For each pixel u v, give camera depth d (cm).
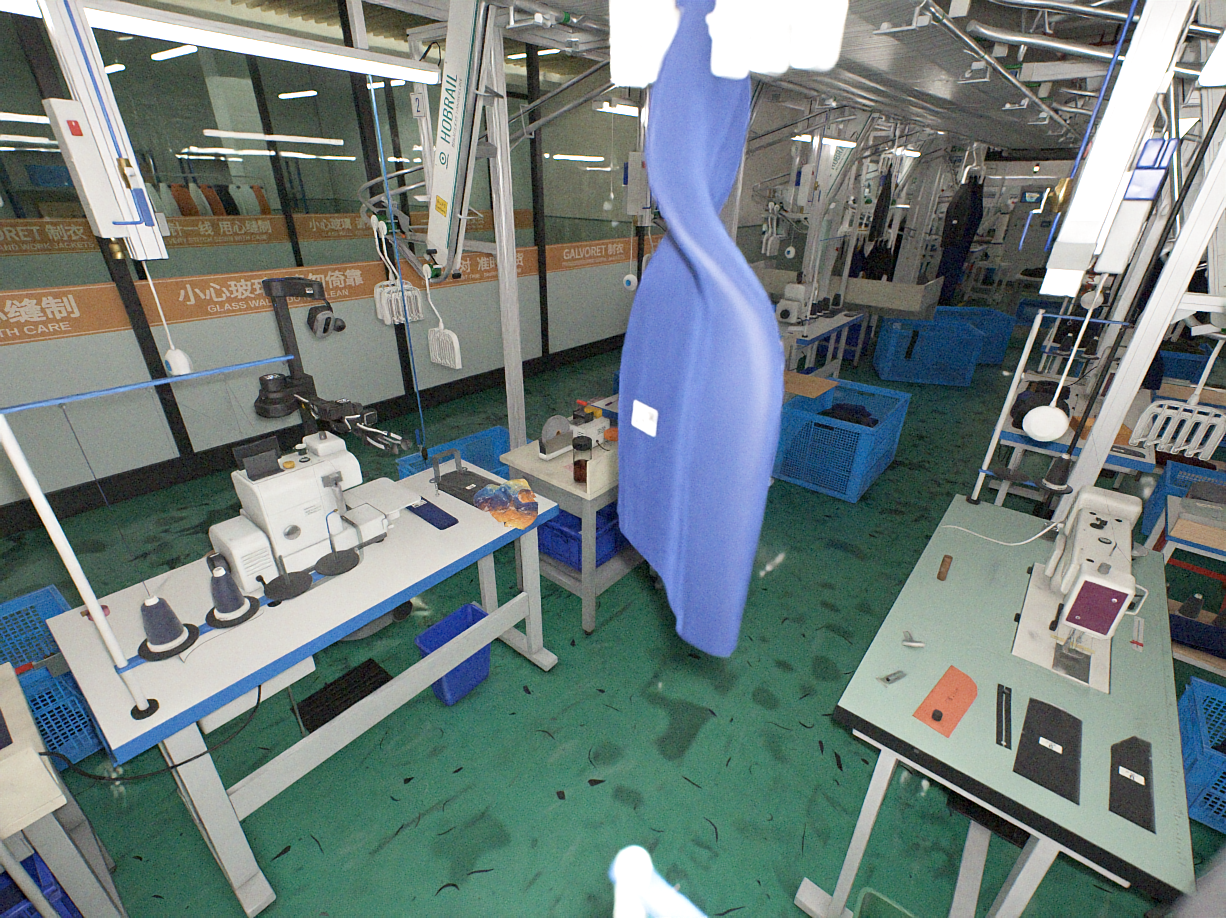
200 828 165.7
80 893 115.7
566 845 167.2
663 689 218.4
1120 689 126.8
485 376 517.3
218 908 152.5
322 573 135.9
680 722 205.2
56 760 183.8
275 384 202.8
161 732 114.8
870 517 334.5
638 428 64.3
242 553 140.7
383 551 166.7
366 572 157.8
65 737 193.0
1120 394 170.0
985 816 167.5
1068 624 129.9
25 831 105.2
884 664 131.3
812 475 363.6
